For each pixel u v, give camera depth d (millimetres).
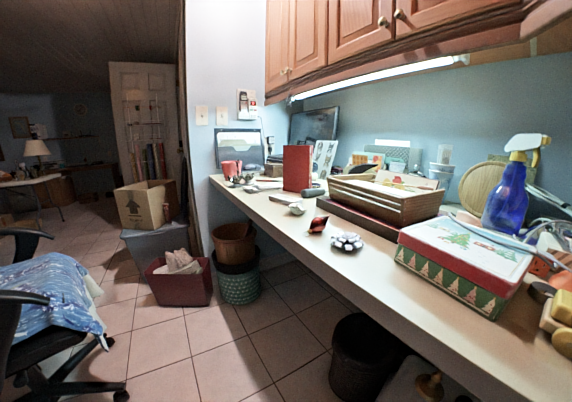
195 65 956
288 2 830
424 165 772
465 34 344
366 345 745
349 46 606
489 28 304
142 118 2067
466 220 342
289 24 866
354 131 1063
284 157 754
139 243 1189
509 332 161
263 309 1184
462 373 148
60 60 1813
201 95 1025
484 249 233
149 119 2110
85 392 517
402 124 820
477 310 194
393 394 437
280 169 1078
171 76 2082
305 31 774
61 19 1182
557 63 357
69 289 475
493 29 297
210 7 890
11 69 1726
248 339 964
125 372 697
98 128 3384
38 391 450
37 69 1887
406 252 293
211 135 1124
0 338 267
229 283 1147
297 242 388
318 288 1391
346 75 659
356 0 534
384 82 845
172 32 1707
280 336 993
